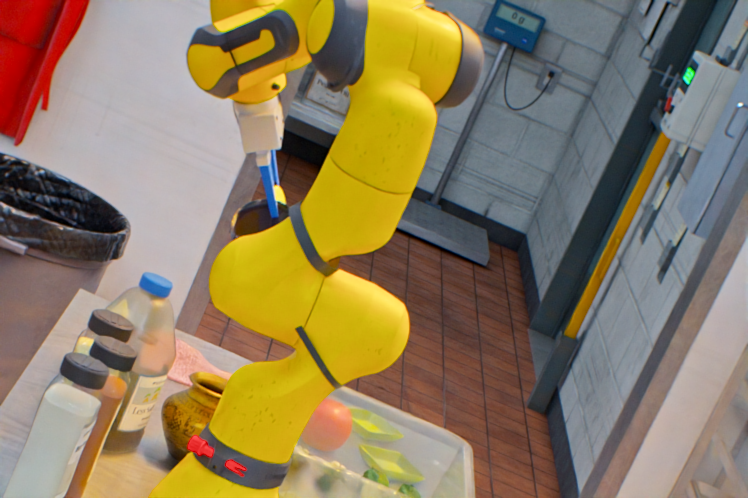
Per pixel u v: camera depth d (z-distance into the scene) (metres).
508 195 10.432
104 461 2.880
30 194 5.290
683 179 7.178
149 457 2.965
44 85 5.195
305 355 2.650
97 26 5.221
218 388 3.018
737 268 5.288
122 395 2.669
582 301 7.718
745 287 5.301
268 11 2.767
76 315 3.427
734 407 5.399
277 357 7.115
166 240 5.375
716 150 6.199
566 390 7.687
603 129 9.424
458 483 3.439
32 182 5.280
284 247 2.597
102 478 2.819
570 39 10.176
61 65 5.257
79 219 5.270
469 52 2.568
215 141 5.287
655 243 7.195
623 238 7.635
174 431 2.961
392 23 2.523
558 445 7.375
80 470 2.677
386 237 2.589
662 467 5.463
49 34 5.219
